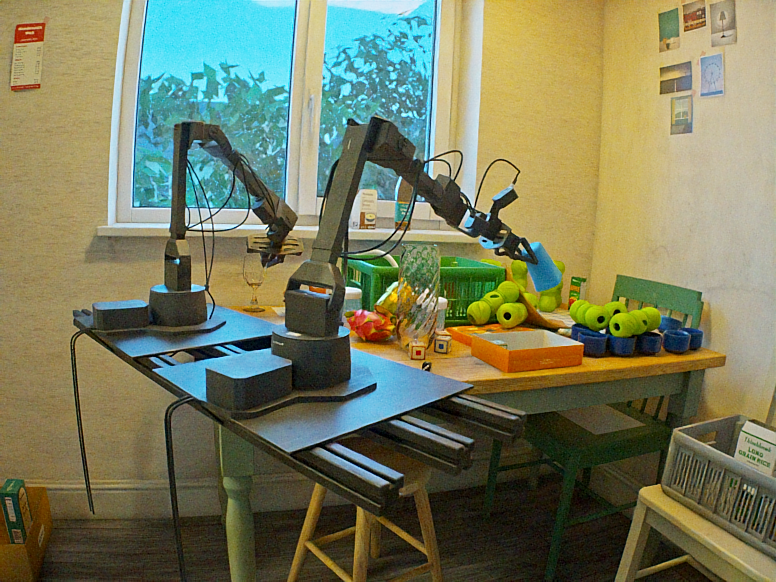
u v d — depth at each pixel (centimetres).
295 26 179.5
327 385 82.9
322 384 82.7
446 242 185.9
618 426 157.5
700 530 99.3
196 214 177.8
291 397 77.5
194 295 115.6
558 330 146.9
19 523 138.7
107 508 164.2
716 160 152.0
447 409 86.1
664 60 168.9
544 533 176.3
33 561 126.0
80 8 139.0
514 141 192.1
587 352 127.3
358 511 121.8
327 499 189.4
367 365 98.1
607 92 198.6
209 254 165.1
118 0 142.4
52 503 157.6
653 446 155.1
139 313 110.1
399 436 73.5
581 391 124.2
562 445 144.7
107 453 163.6
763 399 126.6
